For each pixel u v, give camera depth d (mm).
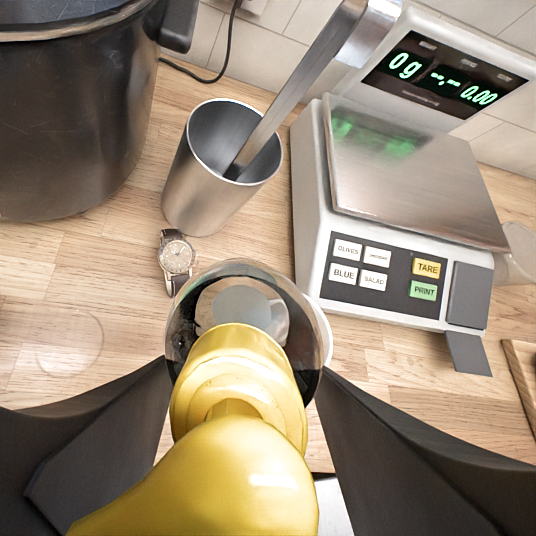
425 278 392
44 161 220
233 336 66
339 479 96
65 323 300
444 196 409
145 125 320
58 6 140
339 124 406
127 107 236
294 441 54
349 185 362
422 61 385
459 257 406
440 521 50
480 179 453
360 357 384
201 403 55
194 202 299
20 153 204
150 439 102
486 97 424
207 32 465
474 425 394
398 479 62
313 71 159
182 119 459
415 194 393
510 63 380
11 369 273
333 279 356
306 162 426
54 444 54
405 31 356
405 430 64
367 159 393
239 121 313
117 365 298
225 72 526
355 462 83
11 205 267
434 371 409
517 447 400
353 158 385
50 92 169
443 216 391
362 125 421
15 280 302
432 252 396
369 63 398
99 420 67
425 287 387
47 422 52
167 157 421
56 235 332
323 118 440
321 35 142
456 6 401
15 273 305
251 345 62
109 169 290
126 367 300
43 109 177
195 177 266
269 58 493
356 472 83
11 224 323
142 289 336
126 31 174
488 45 371
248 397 54
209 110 294
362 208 352
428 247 395
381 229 381
